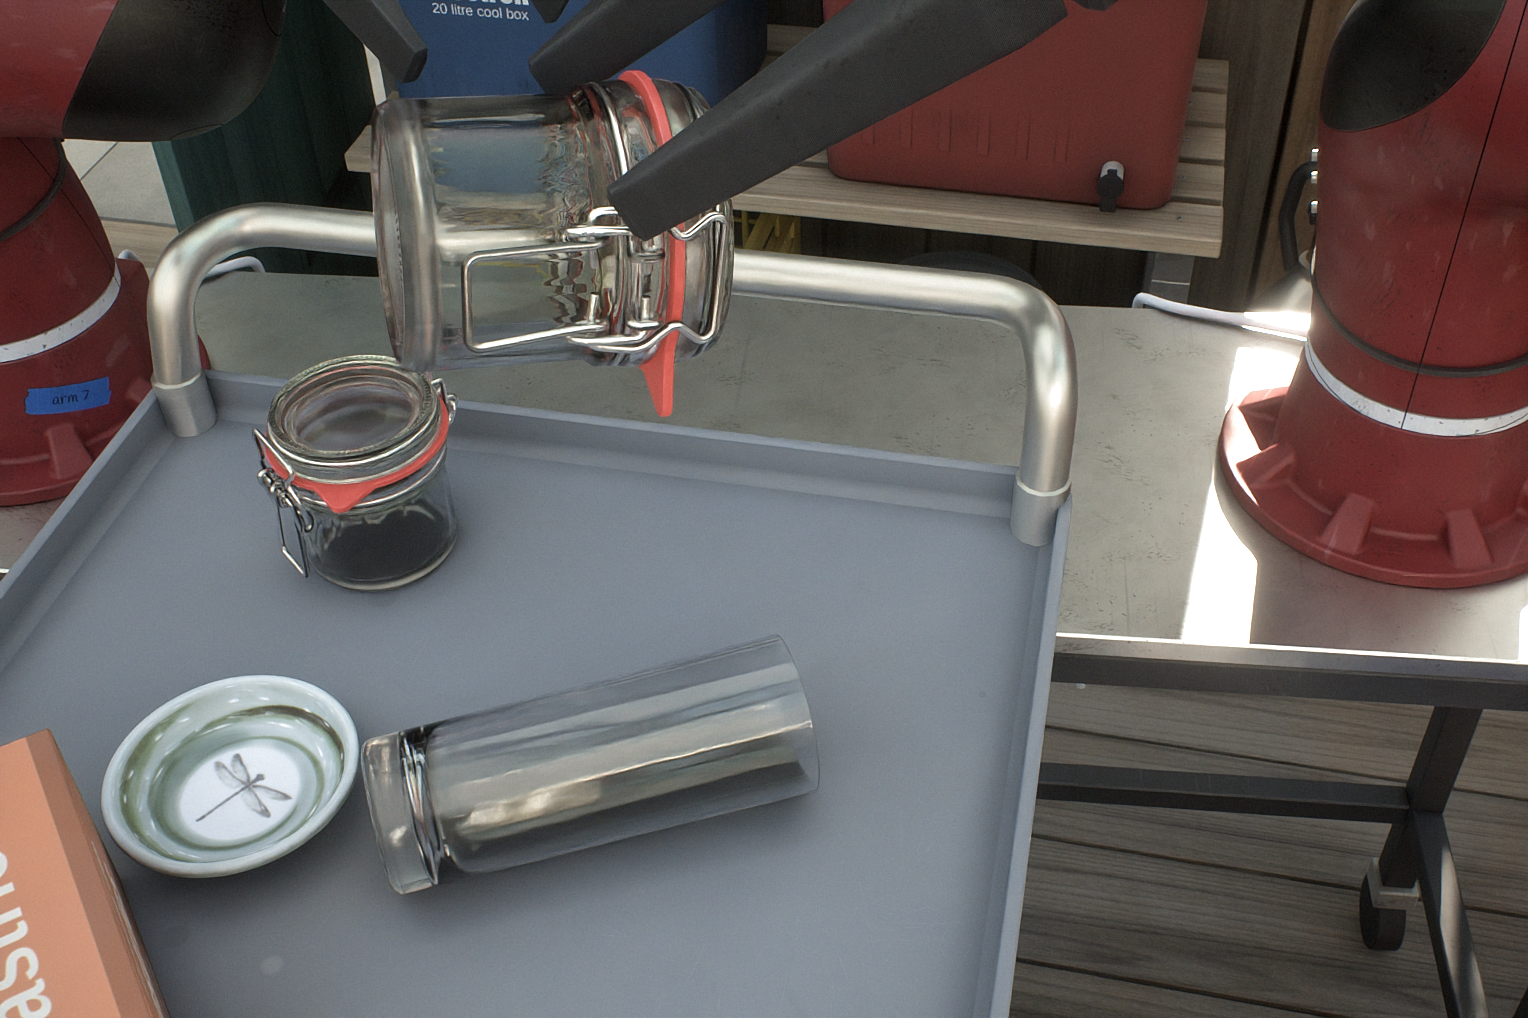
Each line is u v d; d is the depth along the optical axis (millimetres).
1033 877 1640
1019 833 611
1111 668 949
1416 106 757
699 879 626
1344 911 1602
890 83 377
